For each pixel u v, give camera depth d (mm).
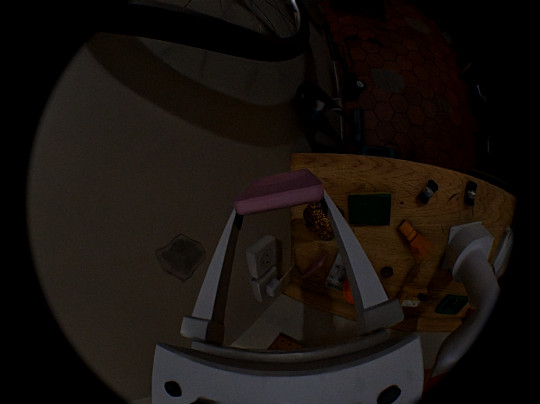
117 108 90
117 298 106
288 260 518
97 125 75
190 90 164
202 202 225
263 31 228
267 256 346
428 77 400
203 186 222
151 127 138
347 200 349
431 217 218
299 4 195
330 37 356
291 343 308
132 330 111
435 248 216
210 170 228
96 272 86
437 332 138
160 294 168
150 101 124
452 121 410
